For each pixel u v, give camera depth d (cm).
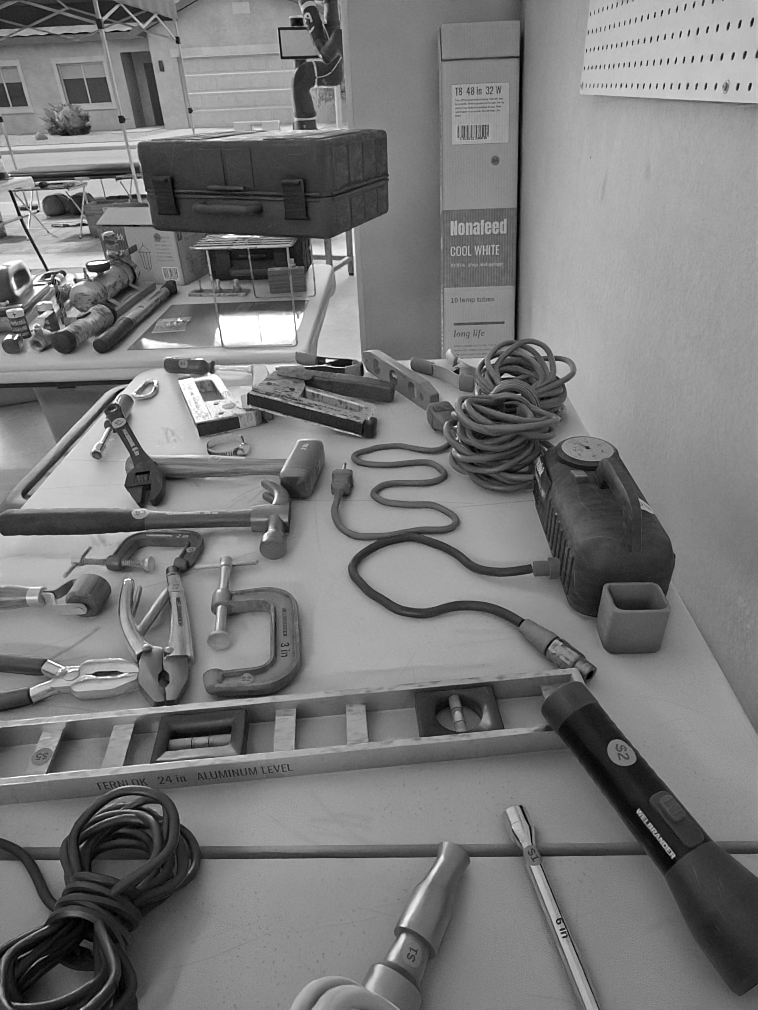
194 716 50.1
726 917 34.3
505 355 93.5
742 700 68.8
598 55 103.7
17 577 68.9
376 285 217.7
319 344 347.7
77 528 70.9
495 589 64.4
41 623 62.7
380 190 133.9
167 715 50.4
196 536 72.2
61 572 69.3
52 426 235.9
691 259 78.2
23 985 35.1
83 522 70.8
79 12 712.9
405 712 52.2
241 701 50.7
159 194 125.1
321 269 180.2
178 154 120.7
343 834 43.9
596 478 63.9
